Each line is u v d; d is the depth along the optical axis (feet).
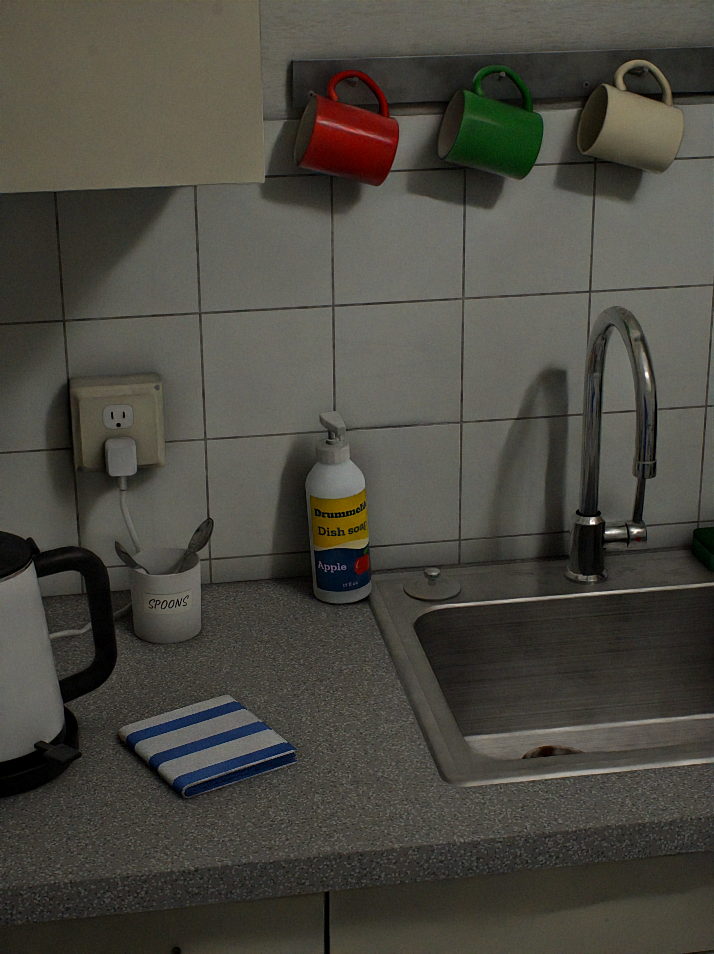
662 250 6.934
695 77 6.695
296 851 5.369
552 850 5.487
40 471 6.825
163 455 6.747
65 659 6.528
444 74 6.530
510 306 6.910
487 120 6.382
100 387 6.610
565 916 5.747
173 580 6.539
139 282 6.627
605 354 6.770
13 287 6.554
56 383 6.711
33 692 5.673
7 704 5.614
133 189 6.500
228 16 5.332
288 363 6.839
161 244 6.590
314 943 5.619
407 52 6.518
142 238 6.570
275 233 6.649
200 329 6.732
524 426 7.102
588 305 6.964
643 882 5.751
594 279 6.929
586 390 6.843
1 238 6.482
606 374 7.082
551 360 7.020
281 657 6.532
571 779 5.737
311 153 6.312
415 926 5.661
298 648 6.597
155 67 5.349
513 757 6.955
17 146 5.363
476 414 7.048
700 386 7.170
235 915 5.531
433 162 6.654
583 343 7.017
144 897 5.298
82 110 5.357
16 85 5.299
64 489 6.867
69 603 6.963
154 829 5.485
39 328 6.625
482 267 6.834
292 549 7.121
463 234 6.774
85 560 5.768
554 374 7.044
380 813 5.560
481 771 5.771
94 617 5.863
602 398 6.859
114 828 5.492
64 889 5.242
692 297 7.026
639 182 6.819
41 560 5.721
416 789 5.688
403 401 6.976
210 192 6.552
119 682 6.363
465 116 6.356
